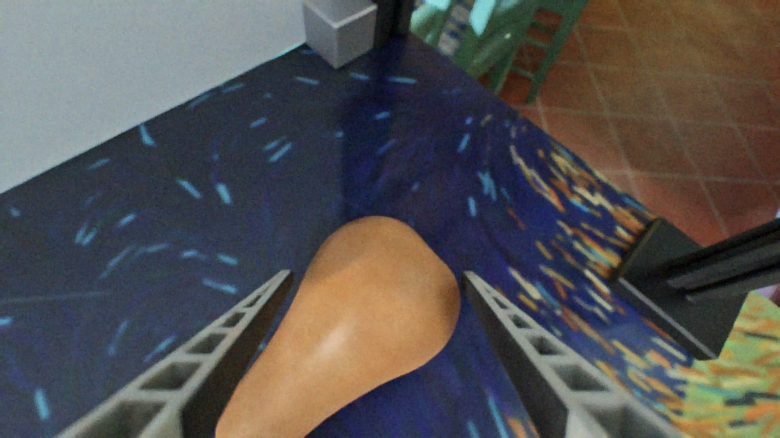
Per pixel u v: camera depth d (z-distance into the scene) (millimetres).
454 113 259
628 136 1518
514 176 239
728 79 1778
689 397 185
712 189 1430
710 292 186
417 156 238
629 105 1609
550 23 1835
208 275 187
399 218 215
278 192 214
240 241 198
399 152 238
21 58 162
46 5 156
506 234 218
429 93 266
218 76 243
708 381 189
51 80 176
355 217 212
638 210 236
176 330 174
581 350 190
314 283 138
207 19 211
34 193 198
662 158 1479
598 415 71
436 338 135
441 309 134
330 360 130
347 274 131
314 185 219
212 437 155
